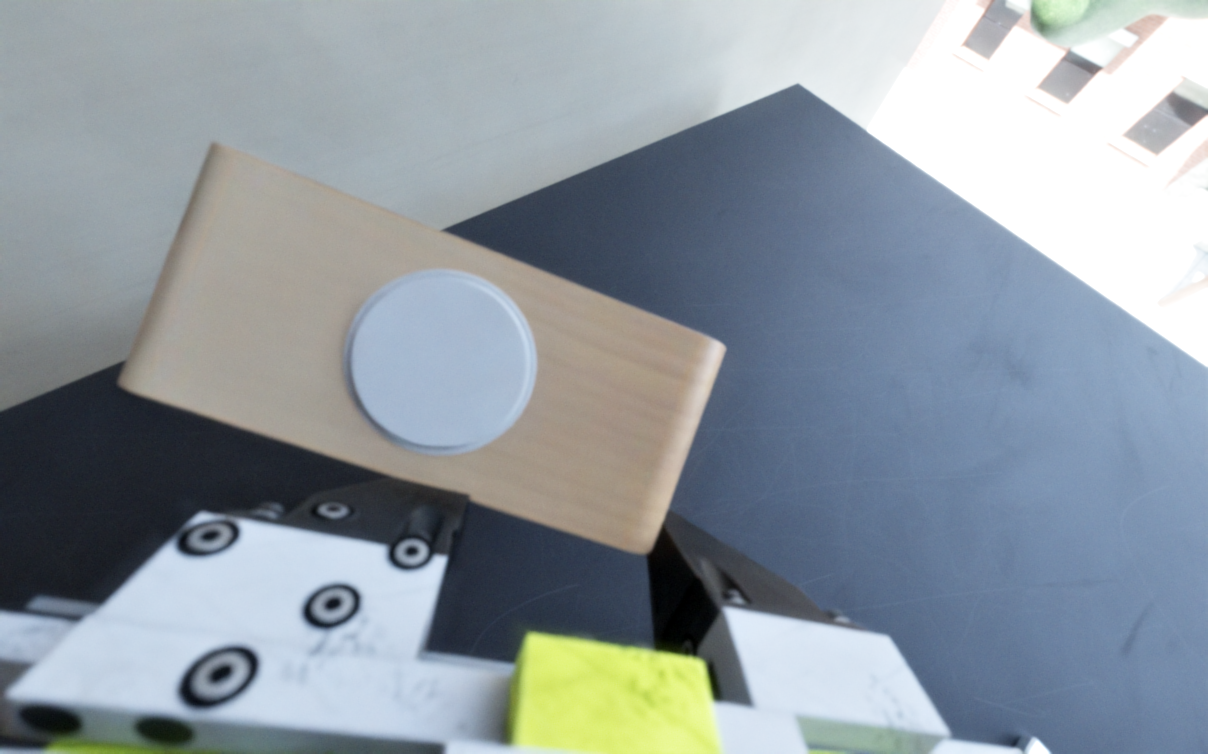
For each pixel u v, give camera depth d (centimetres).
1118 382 48.5
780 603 11.1
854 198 59.2
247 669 6.2
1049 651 35.2
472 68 48.0
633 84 62.5
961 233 57.8
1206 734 33.5
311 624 7.0
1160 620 37.1
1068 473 42.8
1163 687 34.7
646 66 61.6
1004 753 10.1
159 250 43.0
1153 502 42.1
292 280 11.7
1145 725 33.4
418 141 50.3
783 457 41.0
